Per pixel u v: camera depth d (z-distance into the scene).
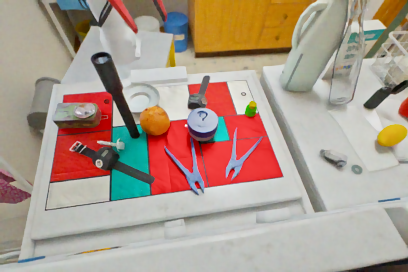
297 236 0.270
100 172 0.464
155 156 0.488
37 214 0.417
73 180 0.452
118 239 0.428
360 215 0.287
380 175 0.514
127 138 0.507
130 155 0.487
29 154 1.188
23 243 0.407
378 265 0.732
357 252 0.265
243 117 0.554
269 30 1.914
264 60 2.163
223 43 1.952
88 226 0.411
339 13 0.455
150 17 1.936
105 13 0.739
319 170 0.512
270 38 1.985
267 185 0.469
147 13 2.083
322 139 0.556
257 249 0.261
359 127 0.580
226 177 0.463
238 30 1.869
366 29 0.542
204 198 0.449
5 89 1.090
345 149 0.545
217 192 0.456
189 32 2.302
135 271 0.244
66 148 0.487
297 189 0.468
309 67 0.556
